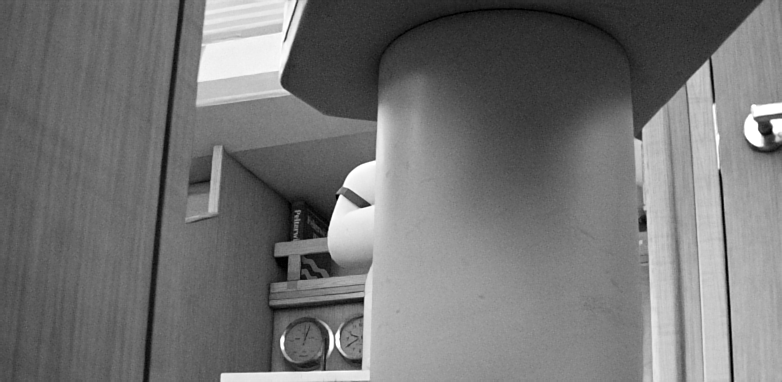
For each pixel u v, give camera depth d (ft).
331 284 9.704
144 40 1.521
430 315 2.396
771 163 4.445
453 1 2.558
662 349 4.363
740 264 4.362
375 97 2.977
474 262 2.392
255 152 9.507
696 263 4.445
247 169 9.804
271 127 9.221
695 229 4.491
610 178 2.523
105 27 1.441
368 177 6.950
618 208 2.517
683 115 4.662
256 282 9.724
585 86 2.555
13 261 1.233
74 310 1.323
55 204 1.313
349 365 9.517
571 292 2.375
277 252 9.988
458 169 2.473
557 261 2.389
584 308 2.376
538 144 2.469
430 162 2.513
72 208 1.342
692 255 4.461
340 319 9.682
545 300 2.355
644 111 3.002
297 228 10.129
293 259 9.915
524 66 2.528
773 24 4.628
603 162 2.520
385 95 2.705
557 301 2.360
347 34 2.697
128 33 1.488
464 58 2.556
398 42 2.695
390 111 2.663
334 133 9.183
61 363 1.288
